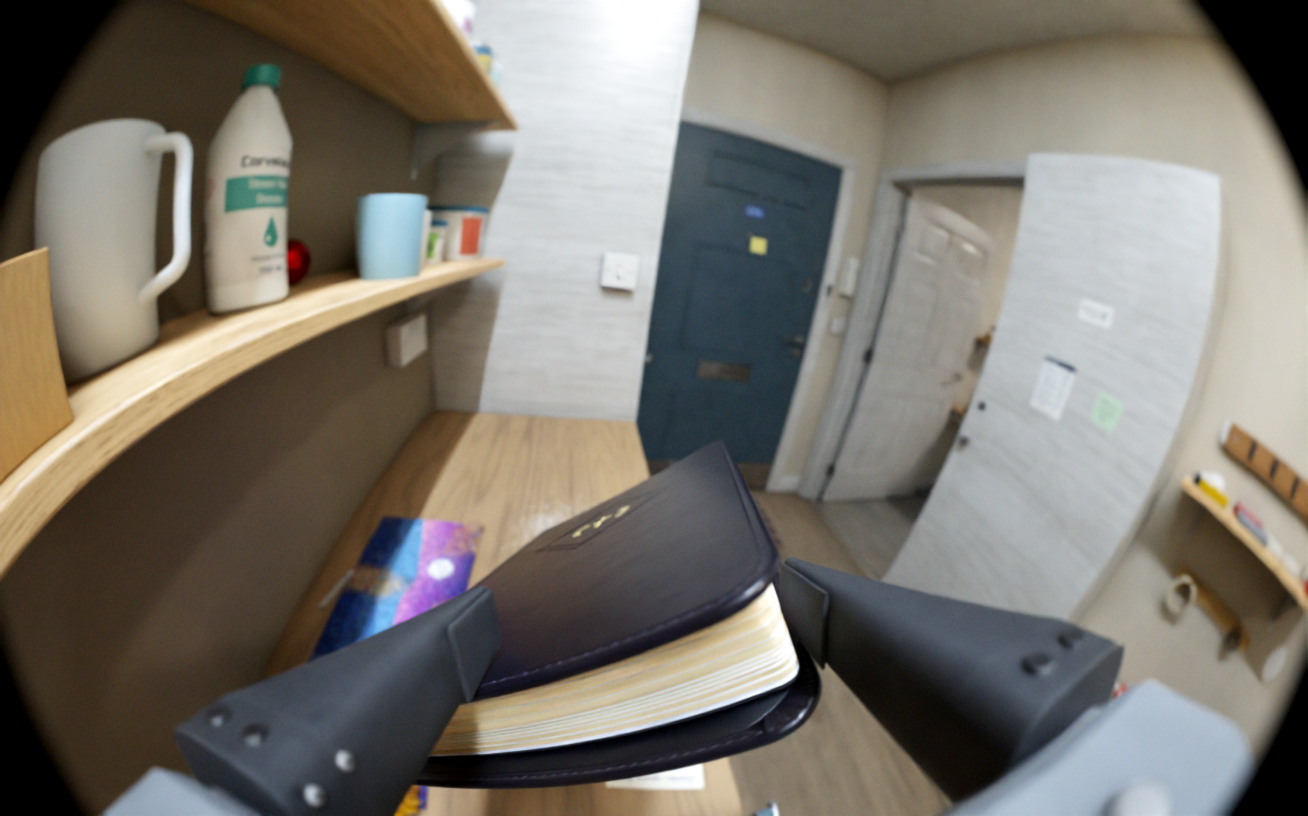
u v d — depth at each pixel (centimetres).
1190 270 28.2
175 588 18.7
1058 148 70.1
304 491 45.6
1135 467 47.8
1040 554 72.6
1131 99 32.5
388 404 75.7
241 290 20.2
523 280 96.2
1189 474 41.1
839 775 91.6
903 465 250.5
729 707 8.1
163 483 19.0
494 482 78.7
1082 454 63.4
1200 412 37.9
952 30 79.3
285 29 15.8
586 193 88.8
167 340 13.6
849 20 102.8
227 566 27.5
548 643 8.7
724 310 196.1
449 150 77.1
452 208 65.5
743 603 6.6
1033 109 73.6
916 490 278.5
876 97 149.8
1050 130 70.4
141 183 7.0
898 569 127.6
